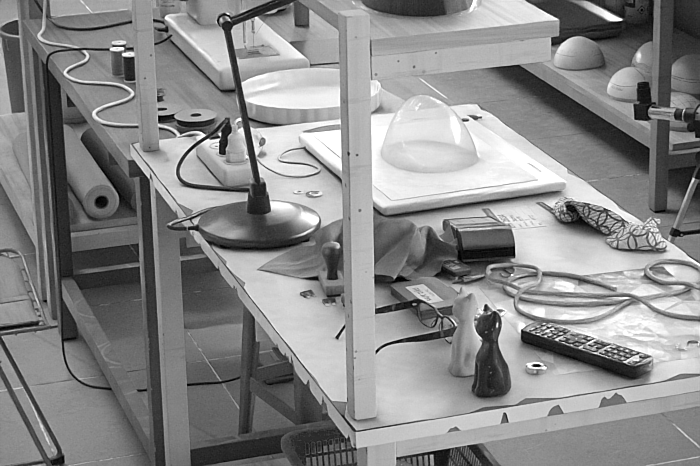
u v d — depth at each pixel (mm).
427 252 3075
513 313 2878
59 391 4614
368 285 2507
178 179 3434
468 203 3300
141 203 3764
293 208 3226
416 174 3392
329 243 2953
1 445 4359
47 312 5039
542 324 2786
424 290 2924
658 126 5567
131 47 4415
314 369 2711
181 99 4054
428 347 2772
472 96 6751
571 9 6966
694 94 6038
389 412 2581
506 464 4231
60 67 4294
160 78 4200
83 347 4846
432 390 2641
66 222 4793
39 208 5035
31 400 4191
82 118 5931
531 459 4250
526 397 2616
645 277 2998
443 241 3045
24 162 5403
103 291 5180
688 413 4444
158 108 3951
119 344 4859
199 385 4630
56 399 4574
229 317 5004
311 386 2692
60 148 4732
